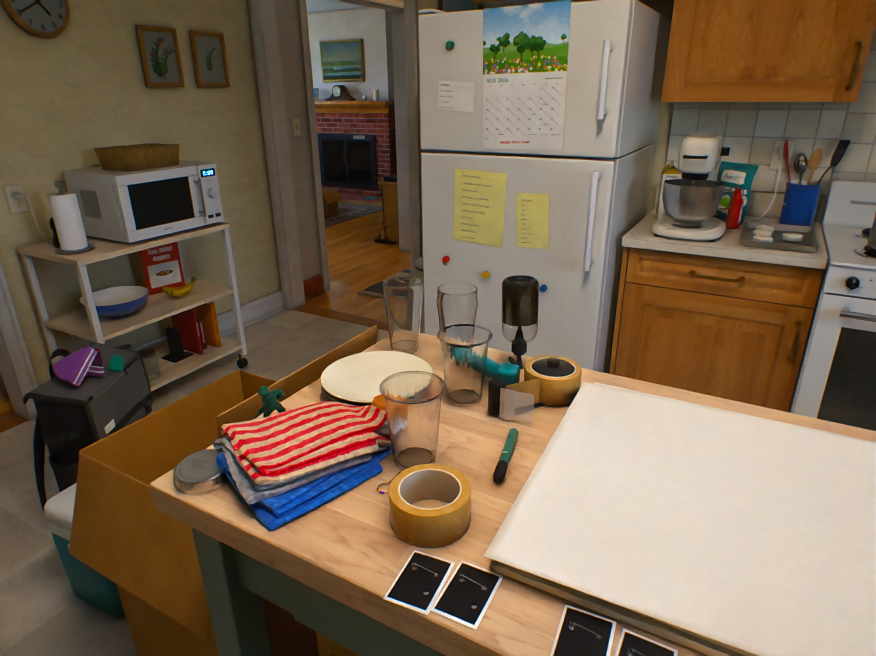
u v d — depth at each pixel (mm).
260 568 832
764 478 762
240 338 3128
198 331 2988
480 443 893
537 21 1884
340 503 766
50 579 1814
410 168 3187
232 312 3650
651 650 560
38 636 1624
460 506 687
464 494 707
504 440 901
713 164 1979
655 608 573
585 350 2190
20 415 2729
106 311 2546
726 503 717
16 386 2640
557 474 774
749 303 2014
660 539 661
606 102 1863
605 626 585
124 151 2482
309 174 4057
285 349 3421
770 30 1958
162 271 2965
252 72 3472
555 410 983
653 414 915
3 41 2358
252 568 843
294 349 3420
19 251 2494
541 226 2111
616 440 848
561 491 742
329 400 1022
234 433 809
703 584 600
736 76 2054
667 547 649
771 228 2114
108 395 2006
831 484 750
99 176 2438
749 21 1978
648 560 632
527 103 1988
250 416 1020
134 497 1167
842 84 1910
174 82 3017
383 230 6323
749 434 859
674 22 2086
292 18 3670
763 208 2403
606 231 2008
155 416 1409
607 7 1772
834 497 726
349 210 7379
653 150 2497
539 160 2036
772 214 2394
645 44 2013
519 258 2199
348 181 8499
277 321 3840
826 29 1885
